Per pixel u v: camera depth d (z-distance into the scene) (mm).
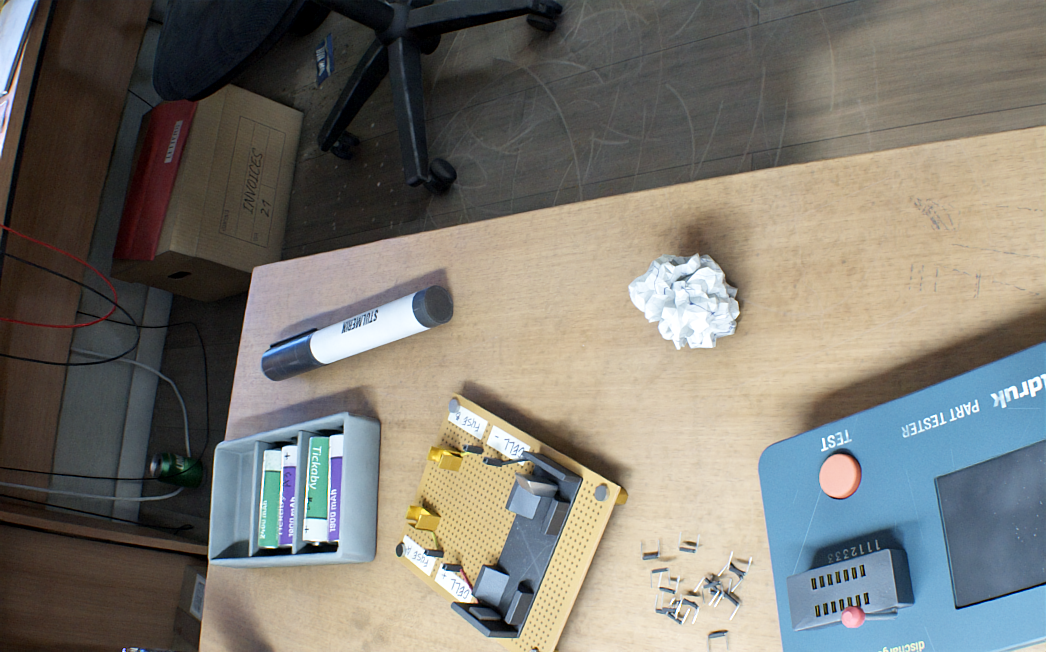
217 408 2193
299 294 557
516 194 1642
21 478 2040
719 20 1417
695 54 1436
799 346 330
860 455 281
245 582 535
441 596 423
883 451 276
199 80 1514
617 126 1516
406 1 1770
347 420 464
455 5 1683
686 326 337
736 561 327
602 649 357
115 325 2395
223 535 537
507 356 428
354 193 1986
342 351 492
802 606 270
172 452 2314
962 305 290
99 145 2218
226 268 2053
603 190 1506
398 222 1855
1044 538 236
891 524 269
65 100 2158
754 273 349
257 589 525
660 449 361
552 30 1661
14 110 1341
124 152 2431
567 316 408
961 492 257
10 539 1755
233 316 2232
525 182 1633
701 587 334
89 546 1872
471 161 1745
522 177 1641
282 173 2160
